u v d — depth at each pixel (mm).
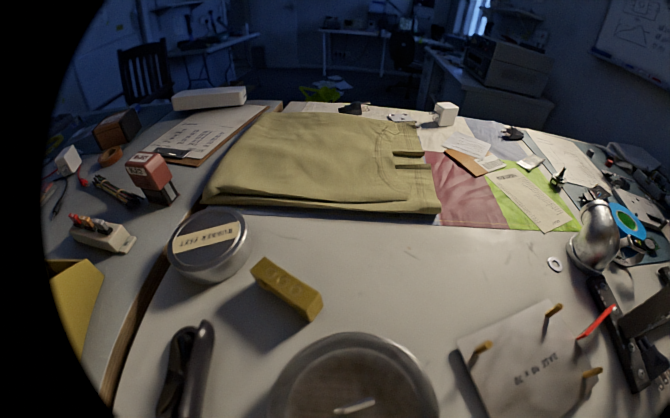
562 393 135
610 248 209
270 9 3120
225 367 136
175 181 266
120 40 1198
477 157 381
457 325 183
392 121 429
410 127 422
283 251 216
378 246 235
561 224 289
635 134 734
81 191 222
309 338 163
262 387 133
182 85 2130
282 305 179
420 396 136
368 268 215
